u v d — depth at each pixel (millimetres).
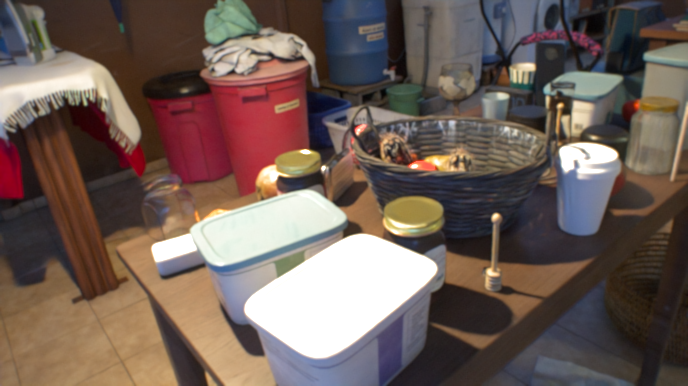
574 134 1127
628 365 1508
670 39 2253
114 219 2694
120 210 2789
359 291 522
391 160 845
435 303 652
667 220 1013
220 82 2359
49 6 2644
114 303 2013
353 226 850
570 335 1643
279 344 471
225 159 3045
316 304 509
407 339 536
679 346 1451
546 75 1304
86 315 1957
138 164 2026
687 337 1580
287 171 780
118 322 1902
